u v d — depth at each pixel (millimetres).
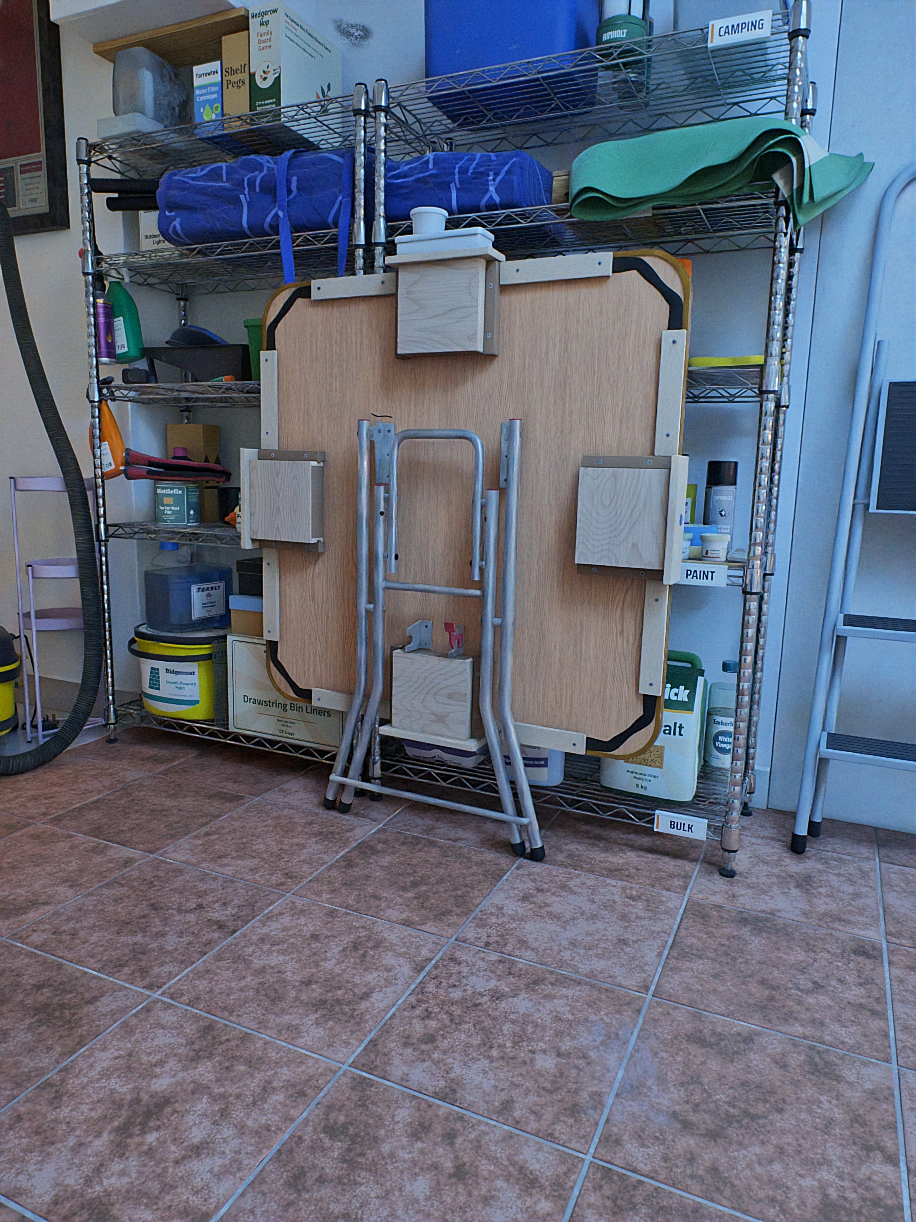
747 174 1398
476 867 1614
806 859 1682
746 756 1872
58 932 1359
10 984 1222
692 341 1857
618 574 1516
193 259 1927
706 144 1427
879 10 1625
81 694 2156
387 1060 1085
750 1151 953
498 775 1649
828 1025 1175
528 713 1664
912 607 1751
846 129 1677
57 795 1909
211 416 2450
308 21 2100
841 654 1709
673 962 1317
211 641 2124
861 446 1748
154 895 1482
